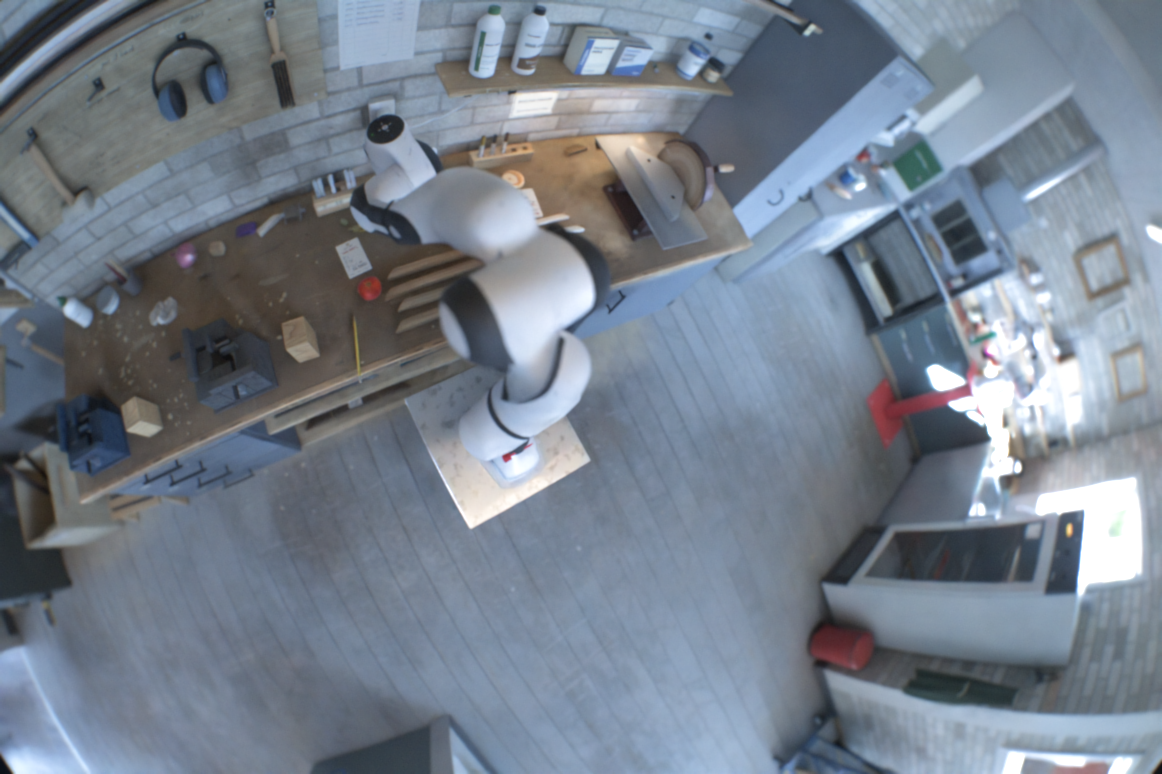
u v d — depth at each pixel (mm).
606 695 1626
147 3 164
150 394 687
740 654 1907
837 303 3054
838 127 1154
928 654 1439
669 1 875
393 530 1569
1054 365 1855
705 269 1737
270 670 1150
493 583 1644
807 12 906
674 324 2361
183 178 645
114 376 641
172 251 789
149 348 710
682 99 1404
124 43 238
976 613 1161
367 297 945
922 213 2517
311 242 963
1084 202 1229
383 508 1582
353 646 1343
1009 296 2129
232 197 822
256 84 569
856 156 2112
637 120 1450
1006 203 1734
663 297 1921
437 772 952
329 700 1207
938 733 1078
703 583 1966
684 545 1994
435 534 1627
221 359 760
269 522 1375
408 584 1520
